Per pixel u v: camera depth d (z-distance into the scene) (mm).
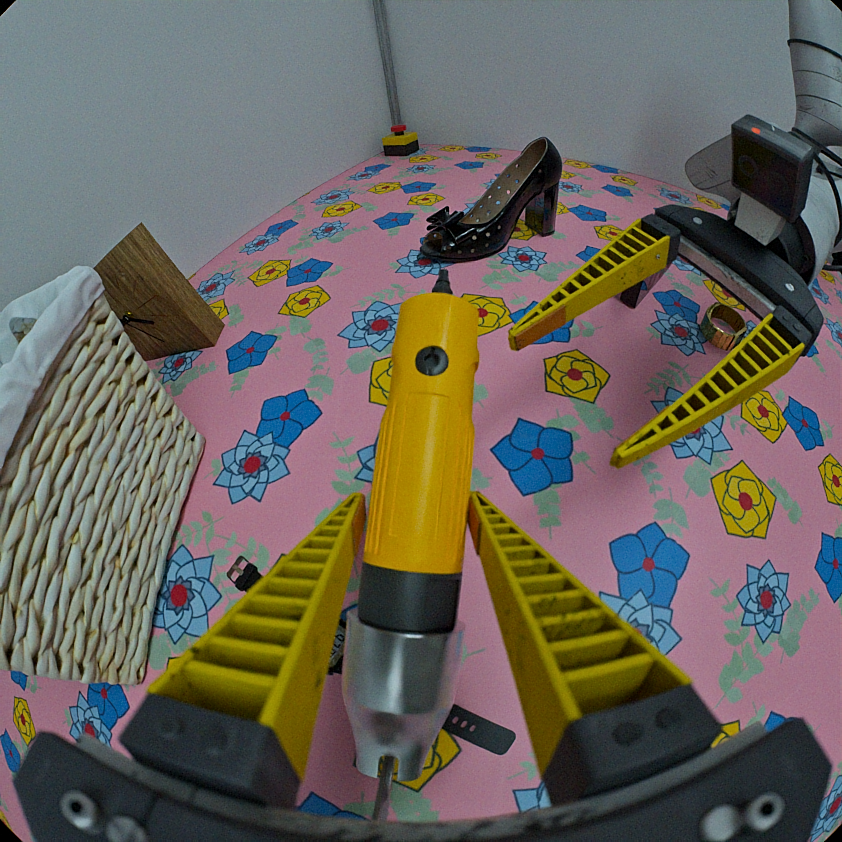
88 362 180
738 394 120
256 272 517
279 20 401
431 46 623
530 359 349
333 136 699
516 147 781
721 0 201
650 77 469
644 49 420
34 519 129
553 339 362
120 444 212
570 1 398
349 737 180
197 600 240
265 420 339
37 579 123
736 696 149
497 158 745
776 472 243
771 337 122
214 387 376
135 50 237
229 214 573
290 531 272
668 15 315
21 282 278
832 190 105
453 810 143
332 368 369
